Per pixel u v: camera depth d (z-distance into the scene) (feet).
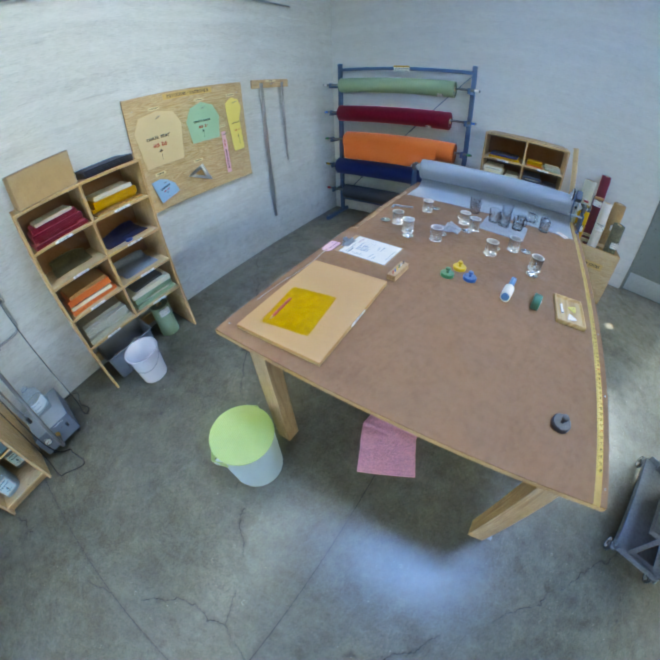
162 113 6.067
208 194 8.597
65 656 2.159
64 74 3.715
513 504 3.049
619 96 6.049
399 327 3.842
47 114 3.851
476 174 7.272
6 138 3.327
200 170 7.891
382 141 10.497
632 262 8.773
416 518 4.566
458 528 4.362
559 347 3.476
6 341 4.577
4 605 2.368
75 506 4.289
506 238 5.862
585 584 3.187
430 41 8.311
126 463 5.178
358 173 11.963
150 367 6.509
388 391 3.113
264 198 10.769
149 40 4.844
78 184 4.357
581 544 3.733
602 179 7.561
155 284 6.951
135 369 6.459
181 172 7.385
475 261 5.093
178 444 5.618
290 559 4.093
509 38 6.920
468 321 3.900
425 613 3.371
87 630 2.627
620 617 2.552
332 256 5.232
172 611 3.242
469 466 5.212
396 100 10.458
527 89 7.740
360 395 3.086
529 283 4.586
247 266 10.826
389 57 9.417
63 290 5.345
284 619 3.359
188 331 8.241
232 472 4.718
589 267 8.237
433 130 10.513
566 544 3.805
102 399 6.359
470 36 7.529
